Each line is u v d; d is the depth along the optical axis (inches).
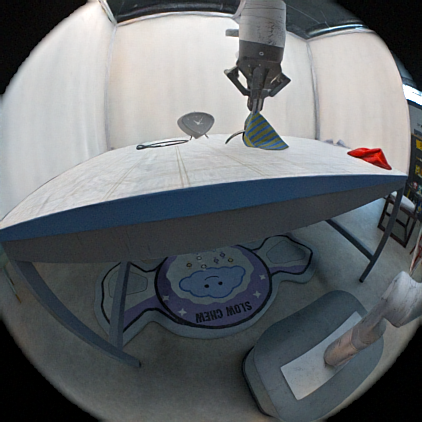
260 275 36.03
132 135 31.04
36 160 8.52
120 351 13.49
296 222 6.47
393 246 30.89
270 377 8.79
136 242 5.13
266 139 11.17
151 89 27.19
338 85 24.41
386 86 8.67
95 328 20.95
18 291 15.26
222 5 37.63
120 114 28.11
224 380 14.92
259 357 11.55
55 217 3.55
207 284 34.89
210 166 6.32
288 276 34.40
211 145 13.22
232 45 24.91
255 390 10.38
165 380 14.32
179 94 29.55
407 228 34.89
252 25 4.21
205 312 28.24
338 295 16.15
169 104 30.17
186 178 5.07
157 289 33.33
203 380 15.03
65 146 13.90
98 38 10.87
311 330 12.95
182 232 5.36
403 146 11.69
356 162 9.56
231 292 32.50
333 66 21.89
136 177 5.76
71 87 11.61
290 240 46.33
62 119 11.83
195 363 18.31
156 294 32.02
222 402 10.46
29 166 7.31
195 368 17.34
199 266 40.11
